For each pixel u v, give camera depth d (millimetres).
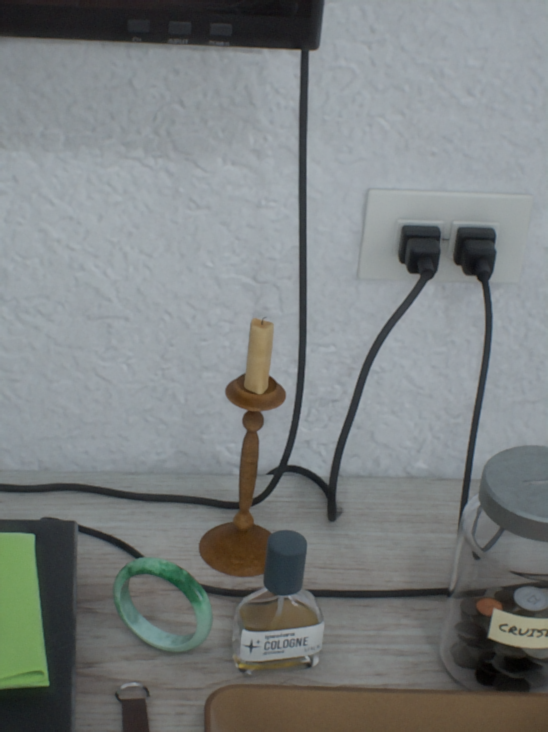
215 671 1187
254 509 1331
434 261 1250
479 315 1323
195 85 1204
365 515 1336
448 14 1190
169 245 1270
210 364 1328
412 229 1260
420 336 1329
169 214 1257
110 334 1307
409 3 1184
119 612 1194
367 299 1308
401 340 1330
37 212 1248
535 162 1257
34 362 1315
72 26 1060
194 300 1297
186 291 1292
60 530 1220
